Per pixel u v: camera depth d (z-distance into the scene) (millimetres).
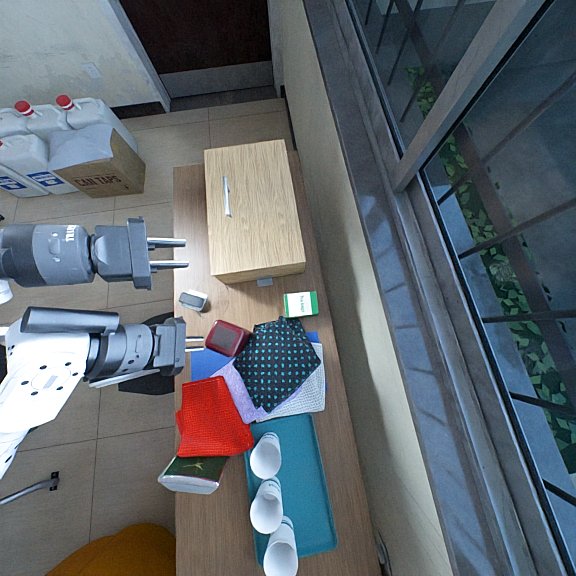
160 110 1856
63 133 1359
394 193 521
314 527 519
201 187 782
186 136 1815
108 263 311
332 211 875
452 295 421
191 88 1869
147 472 1198
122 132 1609
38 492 1183
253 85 1917
